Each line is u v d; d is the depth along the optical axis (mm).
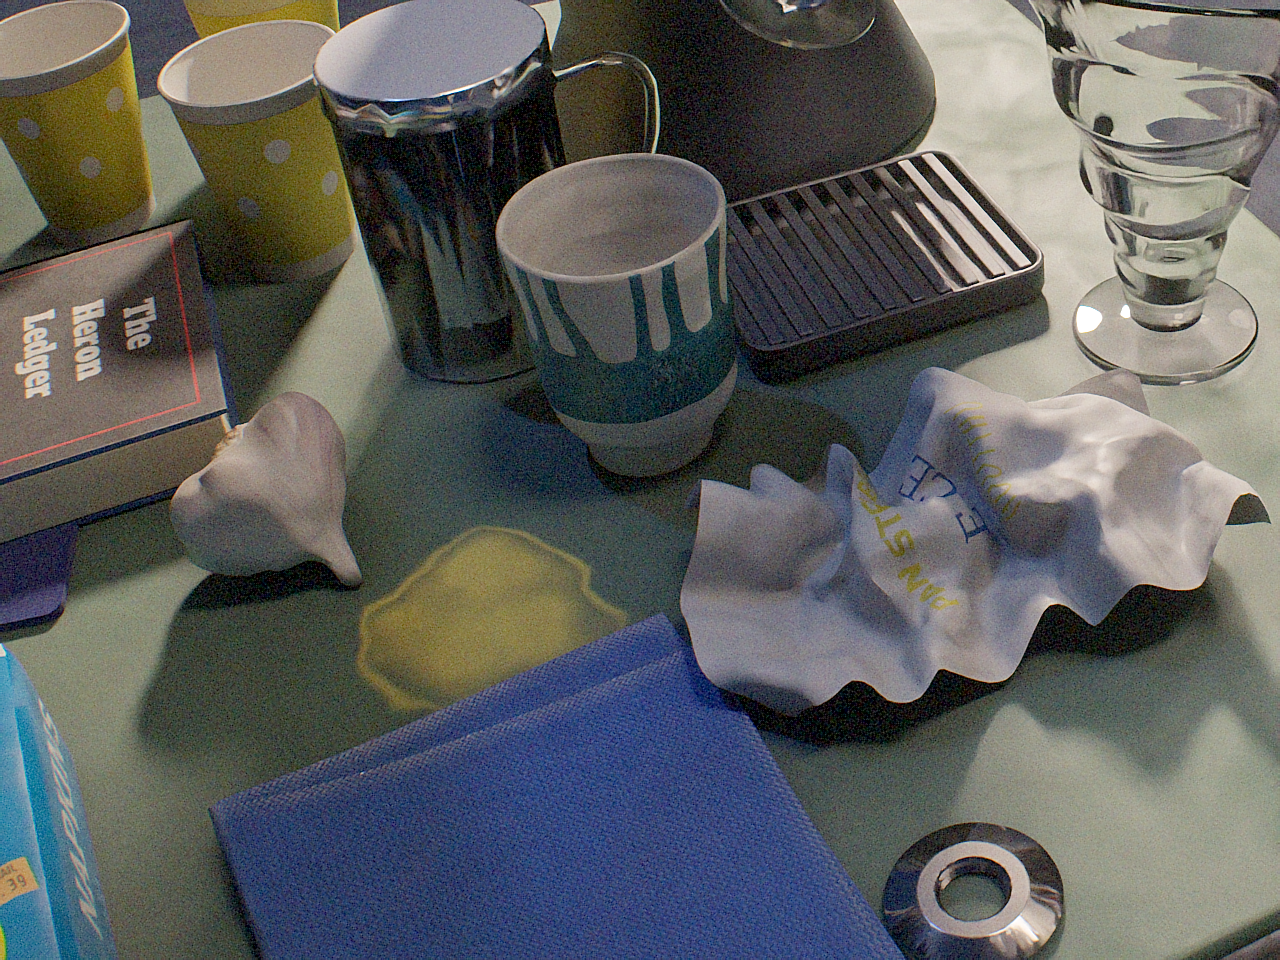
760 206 716
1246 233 734
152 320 616
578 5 736
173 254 655
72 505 555
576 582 549
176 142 796
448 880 440
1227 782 484
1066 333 672
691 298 554
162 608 530
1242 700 511
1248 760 491
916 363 654
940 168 744
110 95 690
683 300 551
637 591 547
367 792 461
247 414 619
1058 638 533
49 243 717
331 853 442
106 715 489
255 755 480
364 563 553
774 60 739
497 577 549
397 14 622
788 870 447
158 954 418
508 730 486
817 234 725
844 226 731
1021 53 877
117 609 528
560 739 484
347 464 596
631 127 739
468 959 419
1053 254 719
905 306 656
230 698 499
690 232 600
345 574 538
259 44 696
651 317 545
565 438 612
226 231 728
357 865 441
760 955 423
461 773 471
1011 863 452
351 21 2519
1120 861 460
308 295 687
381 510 576
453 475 593
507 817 459
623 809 463
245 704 497
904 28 818
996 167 780
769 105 741
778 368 637
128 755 476
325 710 497
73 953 360
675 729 489
